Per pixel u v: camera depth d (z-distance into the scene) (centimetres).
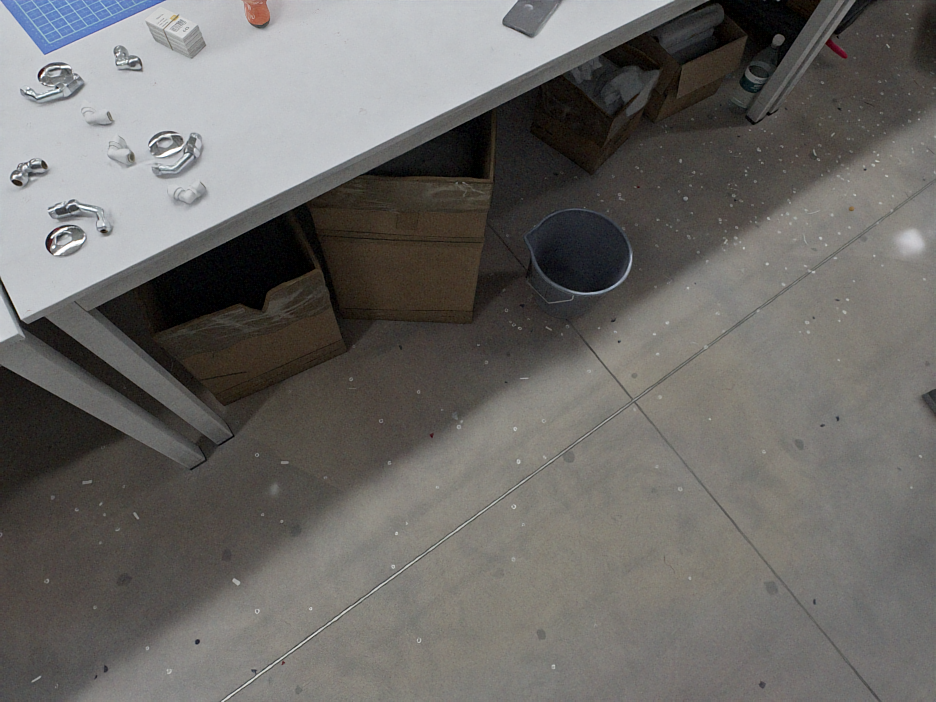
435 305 182.3
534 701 152.5
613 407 185.4
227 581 159.3
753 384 191.4
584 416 183.7
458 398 183.5
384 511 168.9
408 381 184.7
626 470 177.7
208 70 111.5
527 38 119.9
